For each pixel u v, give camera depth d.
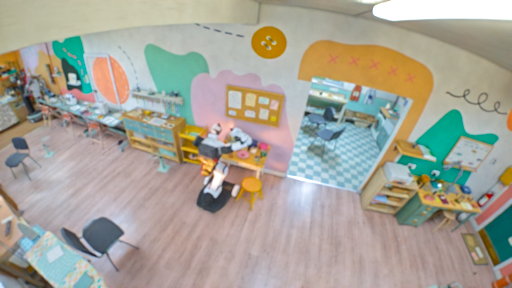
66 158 3.337
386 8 0.824
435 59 1.810
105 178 3.089
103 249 1.651
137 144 3.910
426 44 1.766
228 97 3.010
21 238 1.144
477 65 1.605
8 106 3.718
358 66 2.209
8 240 1.069
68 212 2.330
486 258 1.813
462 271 1.756
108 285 1.626
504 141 1.857
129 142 3.909
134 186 3.051
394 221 2.755
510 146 1.838
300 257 2.276
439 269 1.885
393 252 2.259
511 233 1.570
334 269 2.113
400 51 1.932
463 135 2.120
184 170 3.542
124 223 2.420
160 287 1.764
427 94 2.066
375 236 2.529
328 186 3.467
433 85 1.977
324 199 3.190
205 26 2.485
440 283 1.695
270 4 2.109
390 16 0.904
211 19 1.246
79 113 3.638
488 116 1.827
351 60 2.199
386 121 4.484
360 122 5.800
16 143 2.568
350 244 2.434
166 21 0.848
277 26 2.241
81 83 3.989
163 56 2.936
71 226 2.150
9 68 4.398
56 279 0.976
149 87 3.384
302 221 2.790
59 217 2.209
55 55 3.772
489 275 1.545
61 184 2.751
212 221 2.684
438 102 2.056
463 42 1.209
